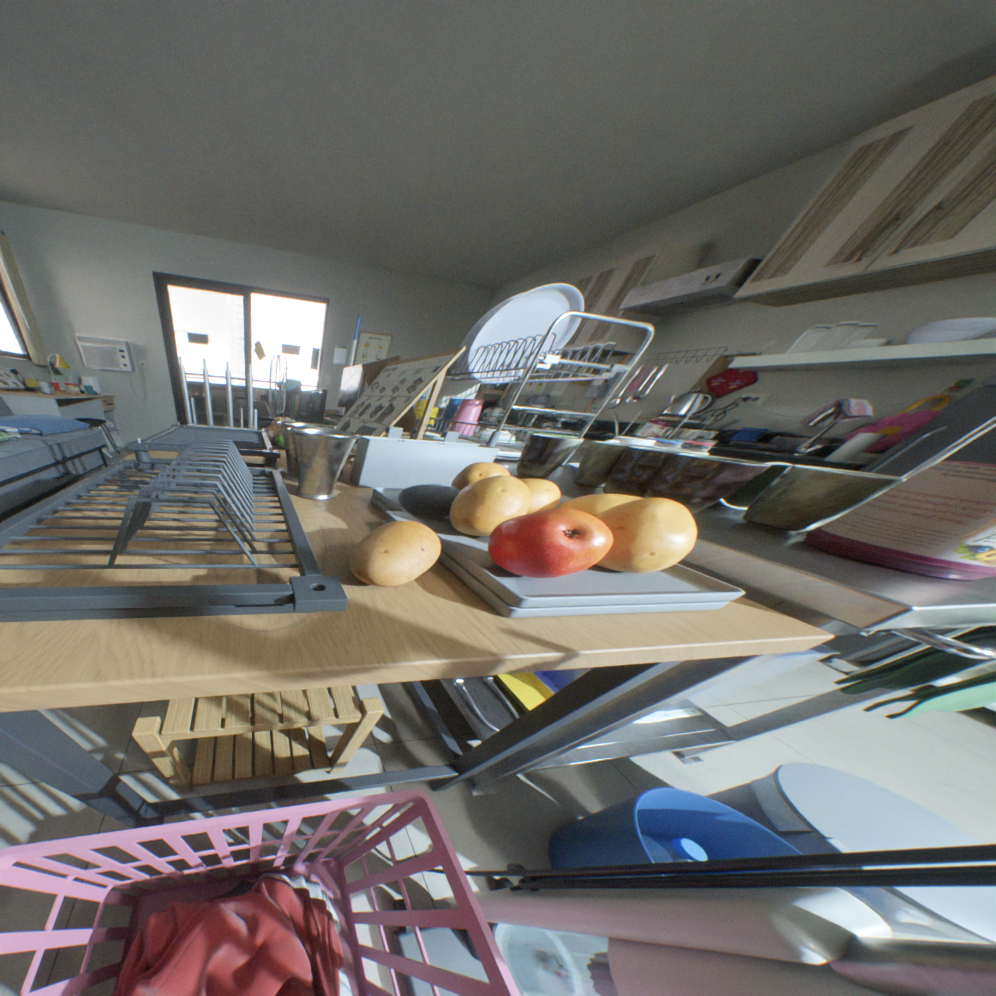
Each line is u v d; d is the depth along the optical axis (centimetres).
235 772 66.4
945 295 127.3
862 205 127.4
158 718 44.4
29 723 25.8
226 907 40.0
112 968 43.4
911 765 88.0
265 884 44.1
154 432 414.5
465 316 370.2
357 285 337.8
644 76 128.9
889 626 25.0
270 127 170.1
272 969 35.4
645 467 44.9
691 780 79.0
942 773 86.6
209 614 20.7
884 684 36.0
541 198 205.2
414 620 22.2
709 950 21.6
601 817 55.0
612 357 243.6
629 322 59.2
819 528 35.0
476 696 80.1
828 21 107.1
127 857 57.5
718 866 21.9
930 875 15.2
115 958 47.3
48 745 28.1
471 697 79.7
